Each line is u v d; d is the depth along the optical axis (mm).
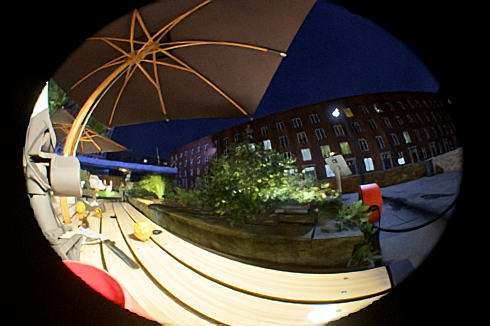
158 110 1163
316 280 87
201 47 550
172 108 1185
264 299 62
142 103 1010
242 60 666
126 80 642
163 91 965
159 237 284
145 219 458
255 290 88
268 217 855
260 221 767
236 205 600
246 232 548
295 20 198
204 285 97
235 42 494
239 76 849
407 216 625
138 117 1158
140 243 210
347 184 4174
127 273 66
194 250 234
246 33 394
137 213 545
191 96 1093
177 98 1080
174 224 937
